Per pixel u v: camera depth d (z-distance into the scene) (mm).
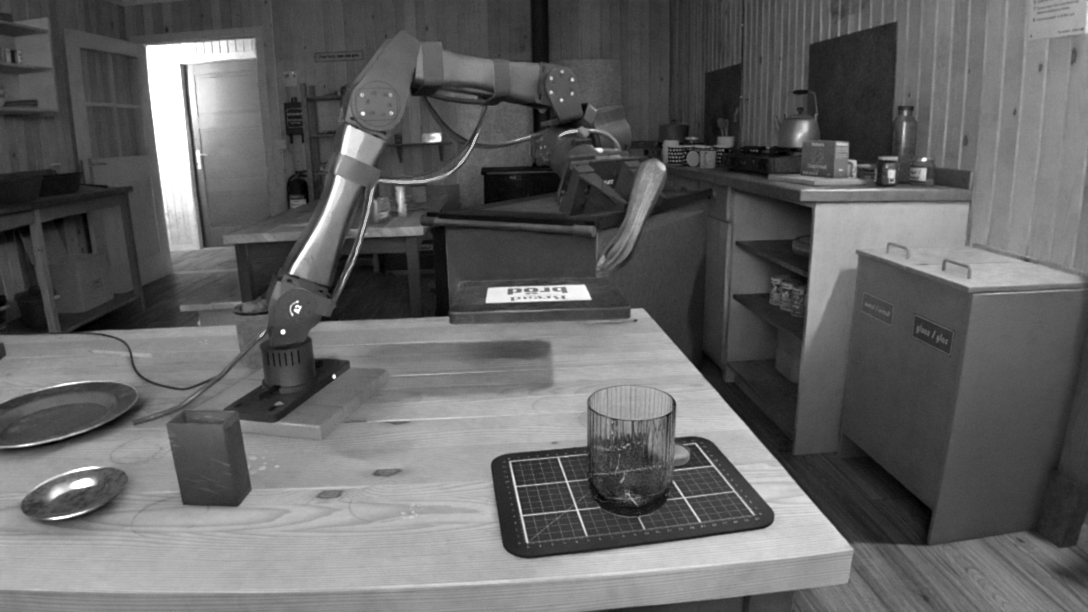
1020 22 1677
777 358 2632
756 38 3578
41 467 644
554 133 892
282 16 5044
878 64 2413
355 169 759
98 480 605
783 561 494
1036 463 1580
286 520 559
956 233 1989
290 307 755
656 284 1979
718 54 4199
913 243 1985
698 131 4718
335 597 472
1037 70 1637
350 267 777
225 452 565
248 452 686
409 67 758
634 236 747
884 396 1826
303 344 788
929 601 1410
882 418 1838
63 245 3994
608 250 744
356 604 474
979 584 1448
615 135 915
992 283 1464
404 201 2741
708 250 2902
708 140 4495
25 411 769
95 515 558
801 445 2133
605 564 495
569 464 646
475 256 1811
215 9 4976
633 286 1821
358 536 536
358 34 5124
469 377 897
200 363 972
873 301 1869
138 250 4965
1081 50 1477
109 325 3909
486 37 5210
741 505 563
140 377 914
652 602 494
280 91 5184
